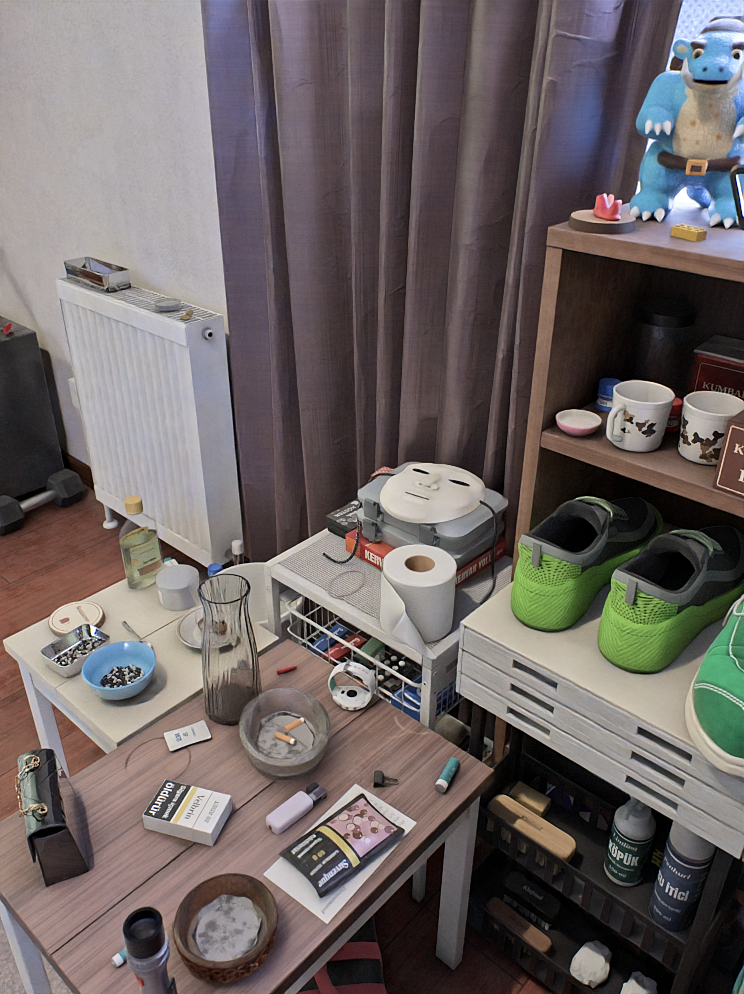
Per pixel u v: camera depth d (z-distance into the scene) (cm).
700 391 95.0
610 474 122.2
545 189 105.0
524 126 104.4
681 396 110.5
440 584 108.2
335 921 88.6
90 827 98.5
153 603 139.4
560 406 102.3
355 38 117.5
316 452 158.2
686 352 109.6
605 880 111.2
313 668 123.5
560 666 93.9
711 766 83.1
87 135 188.1
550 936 126.3
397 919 133.3
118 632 132.8
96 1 168.4
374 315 139.8
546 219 107.3
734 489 87.2
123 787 103.7
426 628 111.1
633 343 112.2
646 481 93.6
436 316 127.0
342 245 141.8
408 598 108.8
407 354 129.4
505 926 121.5
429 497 119.8
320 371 151.0
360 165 126.6
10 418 232.5
